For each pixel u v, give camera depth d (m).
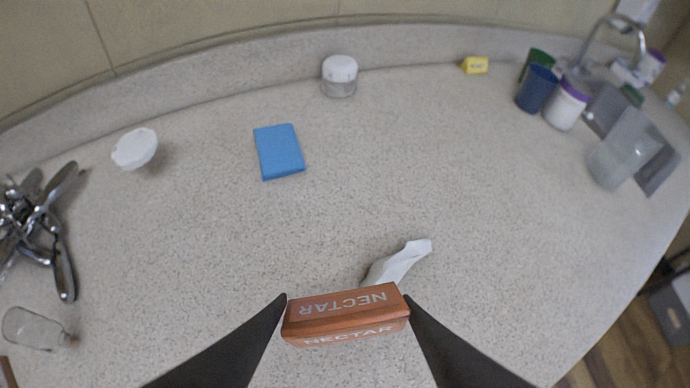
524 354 0.275
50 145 0.378
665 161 0.608
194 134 0.439
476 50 0.612
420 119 0.489
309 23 0.460
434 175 0.419
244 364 0.092
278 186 0.390
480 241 0.361
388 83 0.545
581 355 0.267
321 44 0.483
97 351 0.239
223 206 0.367
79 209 0.343
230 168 0.403
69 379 0.211
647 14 0.541
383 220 0.371
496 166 0.440
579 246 0.362
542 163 0.456
